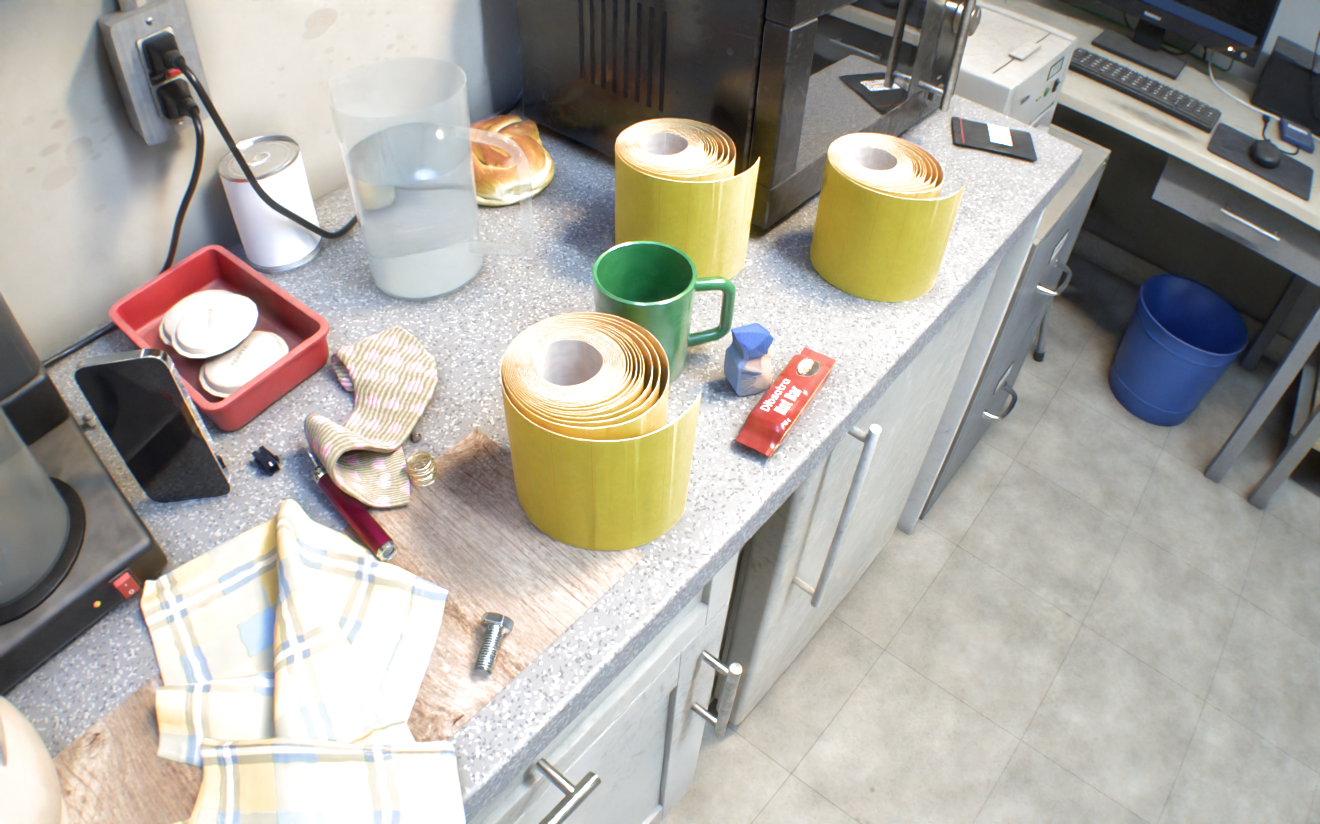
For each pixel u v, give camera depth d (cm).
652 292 68.6
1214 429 192.0
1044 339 202.1
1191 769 130.7
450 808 42.6
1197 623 152.7
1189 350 172.4
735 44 70.6
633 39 77.9
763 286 77.4
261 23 69.4
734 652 117.1
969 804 128.1
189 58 61.3
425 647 50.5
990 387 153.9
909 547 165.1
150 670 47.6
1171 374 179.5
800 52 69.0
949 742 136.2
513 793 58.0
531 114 94.7
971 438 170.1
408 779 43.0
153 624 49.3
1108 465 182.3
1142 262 227.3
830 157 72.4
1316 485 179.8
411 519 57.5
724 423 65.3
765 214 80.0
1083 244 238.0
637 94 81.8
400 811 42.1
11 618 44.3
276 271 75.9
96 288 68.8
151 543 50.4
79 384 47.1
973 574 160.9
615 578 55.1
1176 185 151.1
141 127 60.9
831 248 75.8
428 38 86.1
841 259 75.4
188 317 65.7
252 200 69.8
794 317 74.5
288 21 71.6
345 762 42.7
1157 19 167.1
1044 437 187.7
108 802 41.0
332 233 78.0
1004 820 126.0
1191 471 181.9
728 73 73.0
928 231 71.2
